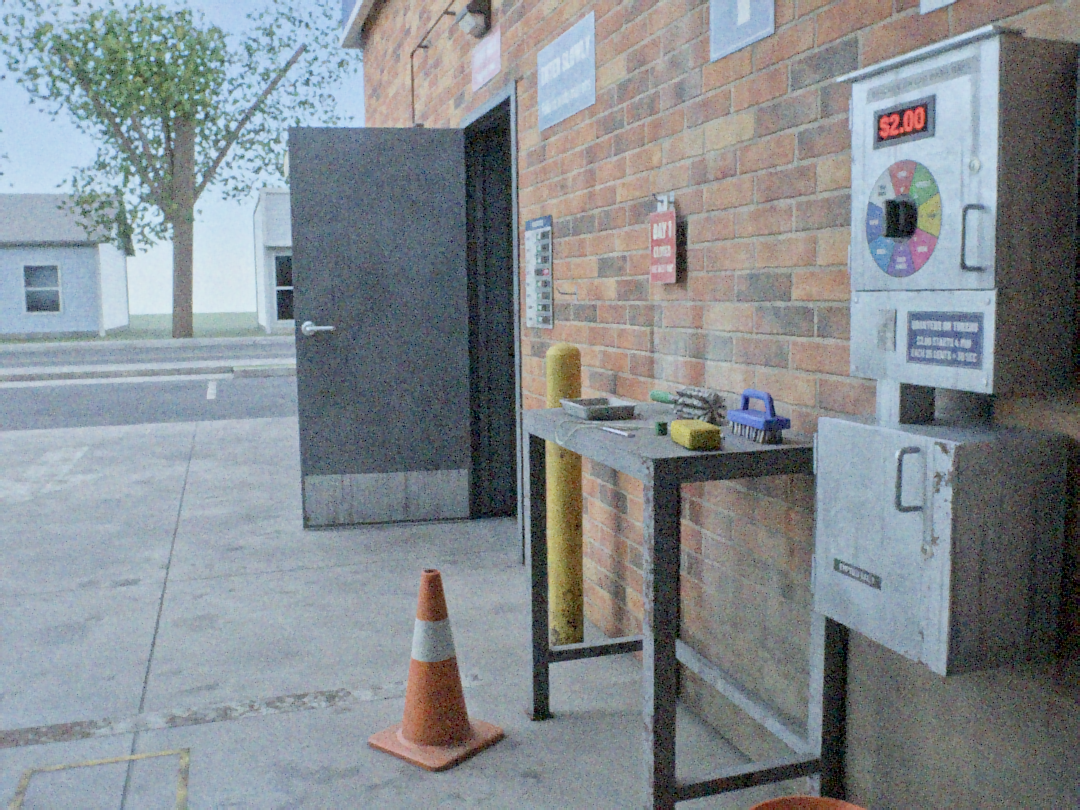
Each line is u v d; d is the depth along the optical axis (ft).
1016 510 4.665
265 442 25.939
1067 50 4.505
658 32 8.903
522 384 13.522
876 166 5.263
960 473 4.532
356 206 15.627
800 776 6.621
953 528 4.554
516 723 8.679
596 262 10.658
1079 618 4.711
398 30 21.183
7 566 13.969
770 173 7.223
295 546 15.007
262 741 8.358
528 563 8.663
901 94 5.034
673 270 8.617
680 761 7.911
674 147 8.715
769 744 7.607
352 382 15.900
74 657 10.354
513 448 17.264
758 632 7.702
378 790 7.504
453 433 16.288
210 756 8.078
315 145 15.414
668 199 8.885
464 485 16.408
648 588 6.173
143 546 15.083
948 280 4.779
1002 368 4.553
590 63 10.510
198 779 7.682
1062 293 4.629
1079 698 4.723
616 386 10.283
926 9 5.513
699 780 6.390
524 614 11.672
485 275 16.330
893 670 6.111
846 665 6.591
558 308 11.931
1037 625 4.783
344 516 16.093
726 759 7.928
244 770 7.834
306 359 15.728
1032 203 4.519
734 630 8.075
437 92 17.764
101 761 7.970
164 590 12.774
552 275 12.059
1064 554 4.787
